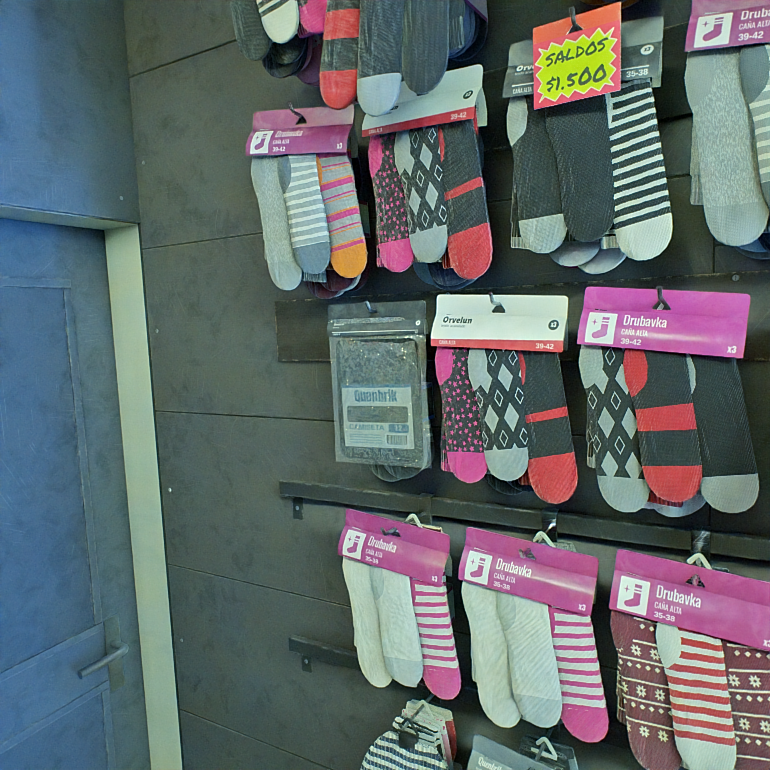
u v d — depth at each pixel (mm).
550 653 860
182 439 1419
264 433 1293
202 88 1271
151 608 1549
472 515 1039
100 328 1475
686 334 748
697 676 765
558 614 857
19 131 1166
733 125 707
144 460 1498
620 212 774
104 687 1496
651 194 756
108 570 1505
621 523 920
